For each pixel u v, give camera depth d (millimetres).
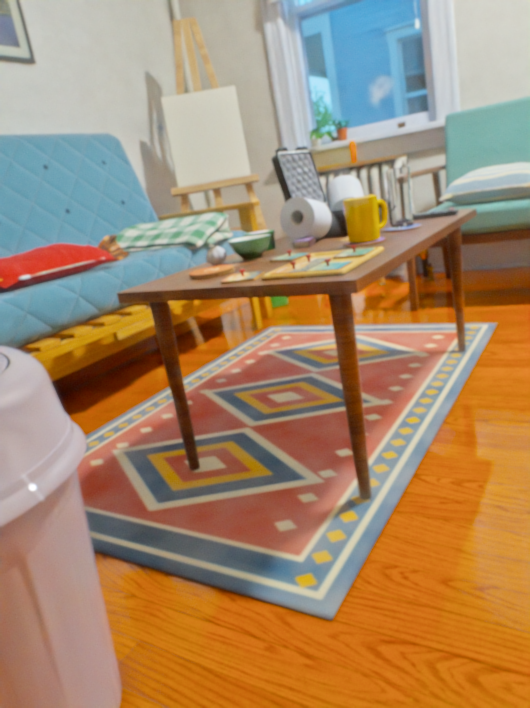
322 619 813
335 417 1466
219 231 2371
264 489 1179
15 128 2508
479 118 2496
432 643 740
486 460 1148
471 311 2225
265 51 3210
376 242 1257
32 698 582
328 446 1316
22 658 567
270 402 1645
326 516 1048
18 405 560
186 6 3370
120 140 3046
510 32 2584
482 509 995
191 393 1840
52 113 2675
